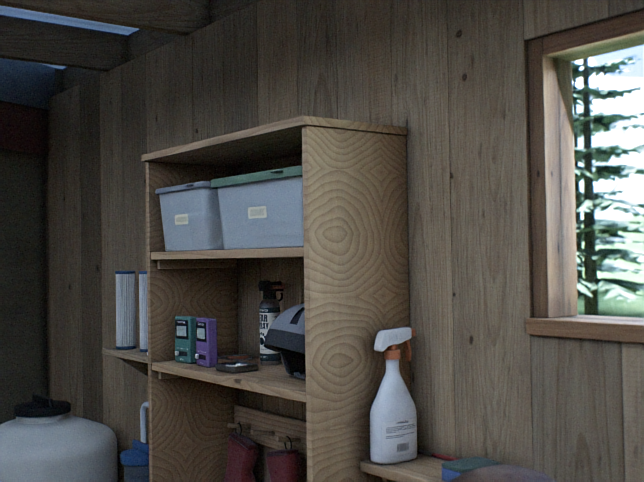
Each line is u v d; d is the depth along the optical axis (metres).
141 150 2.858
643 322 1.408
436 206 1.746
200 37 2.535
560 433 1.500
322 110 2.055
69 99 3.385
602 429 1.432
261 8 2.269
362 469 1.701
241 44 2.350
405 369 1.795
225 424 2.328
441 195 1.734
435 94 1.748
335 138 1.694
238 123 2.363
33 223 3.531
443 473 1.548
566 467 1.490
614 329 1.400
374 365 1.741
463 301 1.686
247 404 2.326
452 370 1.710
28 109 3.483
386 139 1.779
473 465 1.533
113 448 2.805
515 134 1.581
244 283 2.338
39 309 3.551
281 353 1.880
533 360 1.548
